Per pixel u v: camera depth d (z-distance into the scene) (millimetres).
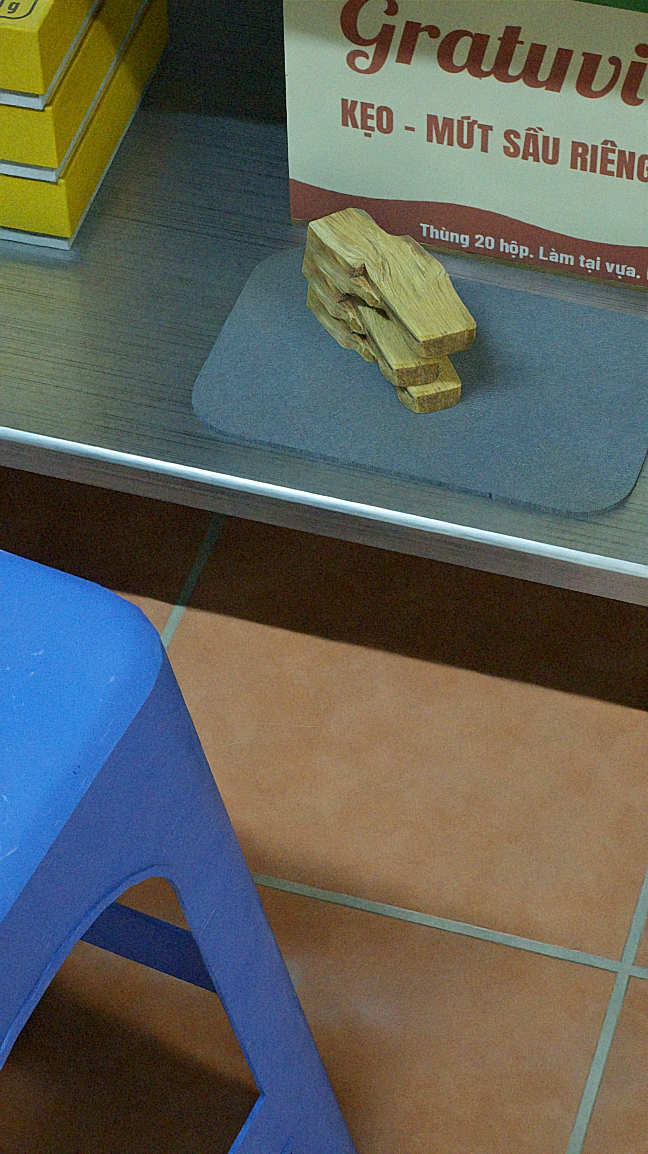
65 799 964
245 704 1555
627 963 1439
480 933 1452
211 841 1081
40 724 978
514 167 1401
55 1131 1380
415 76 1377
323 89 1401
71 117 1415
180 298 1440
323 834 1496
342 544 1632
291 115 1420
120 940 1291
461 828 1497
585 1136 1373
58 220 1446
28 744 972
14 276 1454
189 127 1530
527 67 1352
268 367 1401
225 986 1128
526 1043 1408
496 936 1451
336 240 1371
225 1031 1416
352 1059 1404
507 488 1344
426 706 1552
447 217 1440
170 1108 1387
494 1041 1410
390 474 1355
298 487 1352
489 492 1342
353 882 1475
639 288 1436
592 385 1389
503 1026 1415
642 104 1348
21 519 1649
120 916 1268
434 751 1531
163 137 1525
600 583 1328
